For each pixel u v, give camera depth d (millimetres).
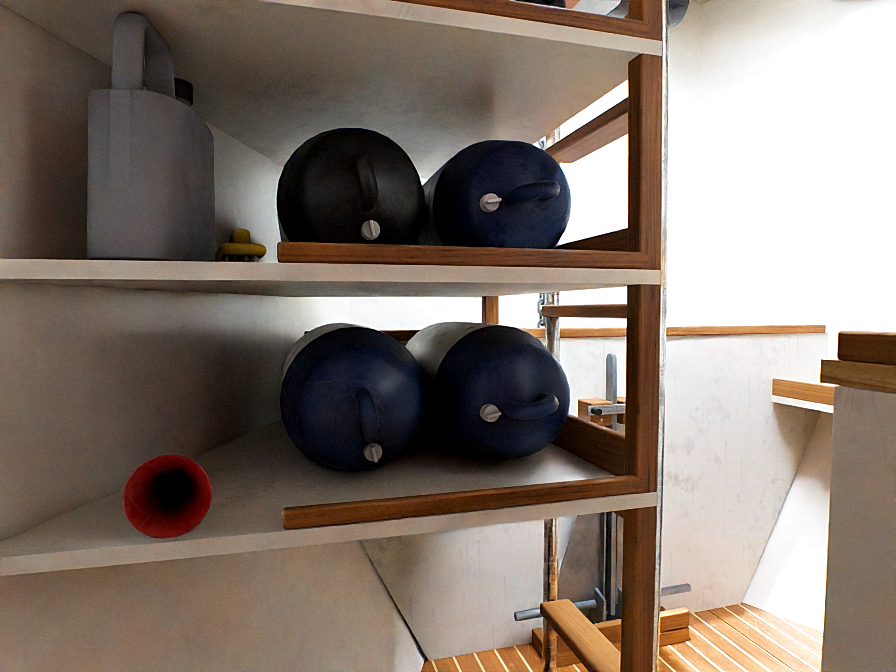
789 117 1736
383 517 609
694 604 1581
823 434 1654
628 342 706
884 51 1537
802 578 1551
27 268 507
